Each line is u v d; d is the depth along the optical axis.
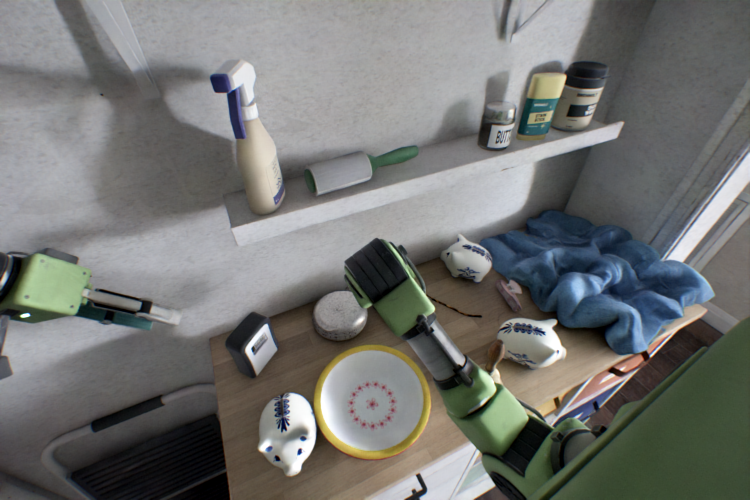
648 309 0.790
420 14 0.562
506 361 0.741
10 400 0.689
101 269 0.602
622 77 0.853
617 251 0.892
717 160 0.727
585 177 1.023
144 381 0.812
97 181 0.516
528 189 0.975
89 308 0.486
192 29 0.454
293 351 0.775
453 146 0.720
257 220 0.517
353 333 0.776
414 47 0.591
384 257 0.413
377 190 0.574
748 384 0.087
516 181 0.931
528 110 0.690
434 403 0.678
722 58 0.682
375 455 0.570
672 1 0.724
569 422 0.365
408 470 0.594
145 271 0.639
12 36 0.391
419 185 0.606
